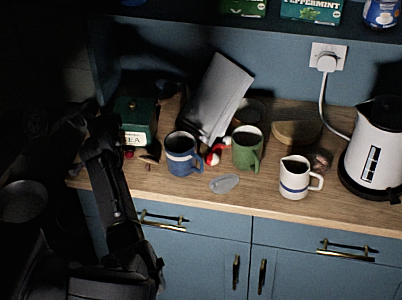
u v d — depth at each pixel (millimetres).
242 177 1440
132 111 1482
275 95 1636
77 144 2015
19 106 1932
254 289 1689
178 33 1548
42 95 1867
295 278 1612
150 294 675
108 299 602
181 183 1431
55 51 1712
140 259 863
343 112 1593
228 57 1572
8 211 2127
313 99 1617
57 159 2105
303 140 1491
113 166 1091
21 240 626
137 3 1368
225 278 1678
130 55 1642
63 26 1635
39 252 641
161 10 1360
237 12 1327
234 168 1461
